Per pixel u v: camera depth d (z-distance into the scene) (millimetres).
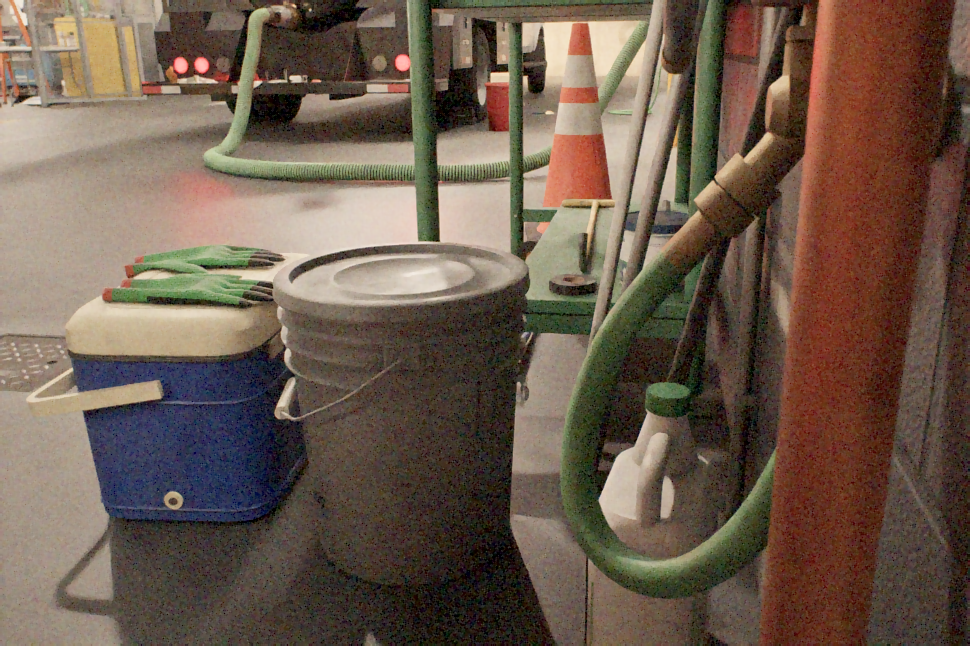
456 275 1048
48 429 1482
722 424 1464
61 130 7386
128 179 4431
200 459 1130
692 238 480
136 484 1151
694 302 867
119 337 1079
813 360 296
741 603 994
